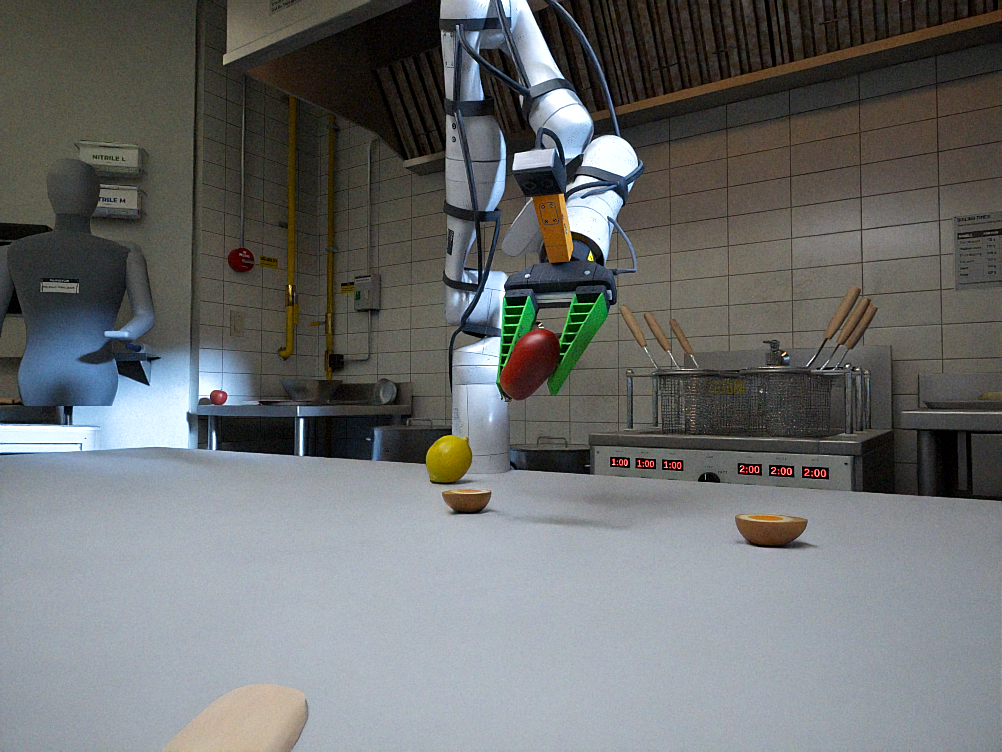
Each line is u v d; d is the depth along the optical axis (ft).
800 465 4.708
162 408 9.458
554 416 8.808
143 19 9.572
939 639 1.107
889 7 6.448
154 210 9.521
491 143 3.315
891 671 0.975
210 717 0.779
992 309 6.315
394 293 10.391
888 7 6.451
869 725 0.812
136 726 0.807
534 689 0.912
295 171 10.770
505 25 2.973
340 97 8.829
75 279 7.414
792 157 7.314
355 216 10.900
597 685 0.925
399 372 10.287
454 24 3.057
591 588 1.405
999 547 1.808
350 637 1.112
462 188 3.392
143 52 9.558
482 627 1.162
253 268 10.350
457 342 9.704
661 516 2.287
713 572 1.538
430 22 8.715
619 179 2.649
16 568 1.565
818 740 0.776
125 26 9.515
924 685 0.927
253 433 10.296
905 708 0.857
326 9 6.586
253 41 7.196
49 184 7.524
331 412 8.626
